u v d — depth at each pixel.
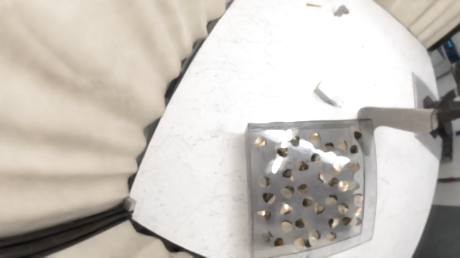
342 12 0.494
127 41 0.246
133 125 0.385
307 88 0.464
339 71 0.479
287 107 0.453
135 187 0.410
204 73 0.472
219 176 0.418
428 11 0.336
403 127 0.285
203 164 0.424
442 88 0.931
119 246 0.279
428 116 0.195
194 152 0.430
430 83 0.494
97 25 0.164
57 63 0.124
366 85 0.471
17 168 0.084
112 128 0.292
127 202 0.376
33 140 0.117
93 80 0.195
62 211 0.171
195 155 0.428
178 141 0.435
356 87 0.469
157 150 0.430
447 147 0.705
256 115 0.448
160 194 0.408
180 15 0.344
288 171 0.347
